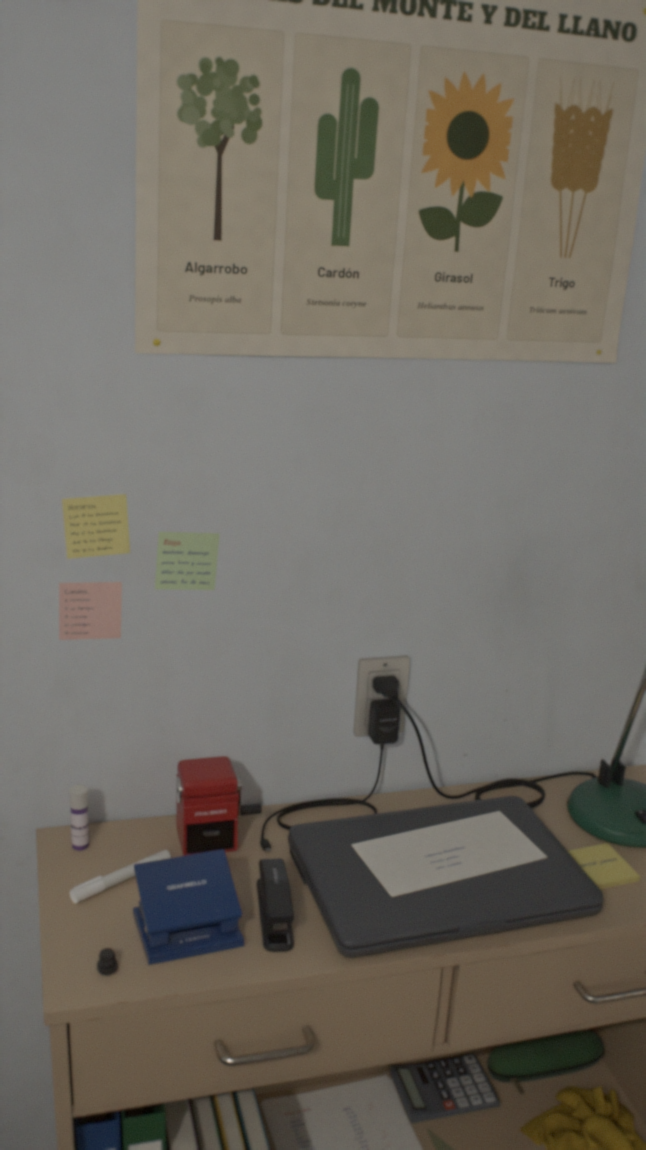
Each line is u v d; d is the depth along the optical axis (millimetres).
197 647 1382
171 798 1451
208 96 1150
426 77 1201
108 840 1383
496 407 1373
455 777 1565
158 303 1214
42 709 1355
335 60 1171
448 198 1258
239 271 1224
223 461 1303
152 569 1328
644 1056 1635
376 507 1378
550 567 1480
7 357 1194
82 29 1097
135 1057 1150
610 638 1550
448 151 1238
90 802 1420
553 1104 1670
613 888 1341
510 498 1425
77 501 1272
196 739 1429
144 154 1155
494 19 1199
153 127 1147
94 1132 1223
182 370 1251
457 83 1212
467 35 1198
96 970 1157
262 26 1140
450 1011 1263
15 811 1396
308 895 1299
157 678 1382
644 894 1332
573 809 1477
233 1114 1362
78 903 1261
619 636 1553
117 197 1165
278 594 1385
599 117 1271
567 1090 1666
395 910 1225
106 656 1353
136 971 1159
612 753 1628
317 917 1261
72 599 1313
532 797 1533
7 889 1434
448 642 1479
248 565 1360
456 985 1240
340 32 1162
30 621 1310
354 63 1177
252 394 1283
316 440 1325
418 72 1197
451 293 1302
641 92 1274
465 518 1418
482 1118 1638
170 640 1368
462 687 1512
